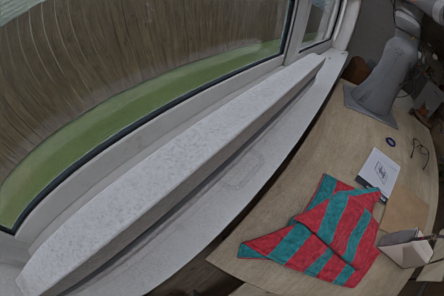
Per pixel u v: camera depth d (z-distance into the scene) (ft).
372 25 3.710
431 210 0.794
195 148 0.480
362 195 1.058
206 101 0.921
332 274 0.682
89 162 0.543
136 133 0.659
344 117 1.826
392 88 1.506
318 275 0.701
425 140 1.591
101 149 0.578
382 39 3.921
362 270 0.631
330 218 0.906
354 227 0.869
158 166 0.436
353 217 0.899
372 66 3.136
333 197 1.044
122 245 0.353
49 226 0.436
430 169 1.206
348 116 1.845
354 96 2.077
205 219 0.634
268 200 1.148
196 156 0.461
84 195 0.578
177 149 0.476
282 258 0.785
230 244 0.928
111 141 0.607
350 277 0.616
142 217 0.353
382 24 3.277
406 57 0.996
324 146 1.500
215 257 0.863
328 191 1.163
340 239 0.807
